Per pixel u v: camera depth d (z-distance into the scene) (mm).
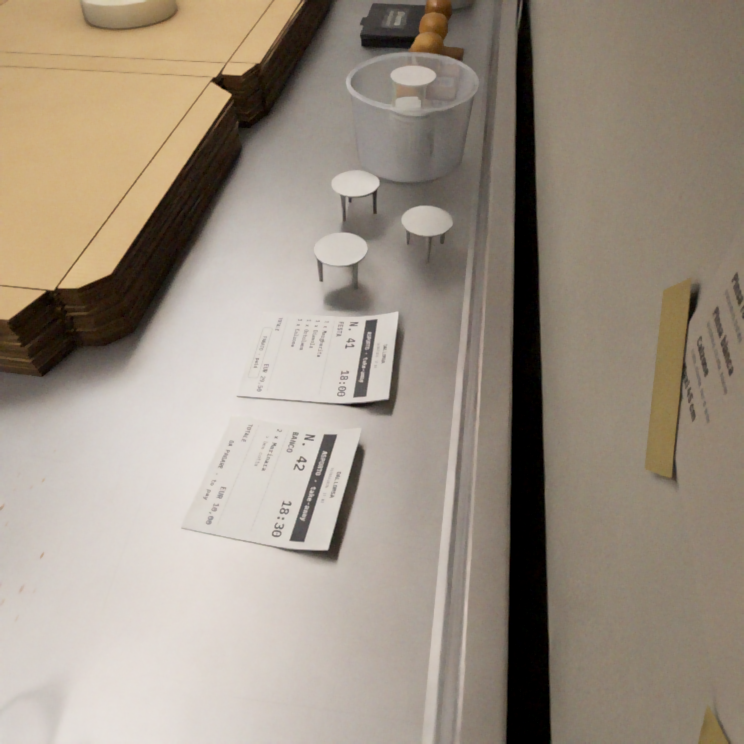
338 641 301
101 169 489
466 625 227
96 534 340
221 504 350
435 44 608
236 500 352
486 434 284
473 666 217
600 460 206
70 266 408
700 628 120
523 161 610
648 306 174
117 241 426
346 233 474
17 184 475
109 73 609
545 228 400
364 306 460
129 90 583
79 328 424
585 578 207
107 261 411
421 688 286
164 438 382
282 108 674
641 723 144
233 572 325
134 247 429
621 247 209
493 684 214
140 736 274
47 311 400
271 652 298
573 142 329
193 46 651
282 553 331
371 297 467
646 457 154
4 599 316
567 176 337
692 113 156
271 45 652
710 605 112
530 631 295
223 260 498
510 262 367
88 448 378
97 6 671
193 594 317
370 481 360
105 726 277
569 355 277
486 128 630
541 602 277
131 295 433
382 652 297
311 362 422
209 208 548
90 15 685
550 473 290
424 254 501
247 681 289
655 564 147
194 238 518
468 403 358
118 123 539
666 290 153
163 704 283
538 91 541
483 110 664
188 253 505
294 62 735
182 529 341
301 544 330
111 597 316
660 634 139
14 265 409
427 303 462
